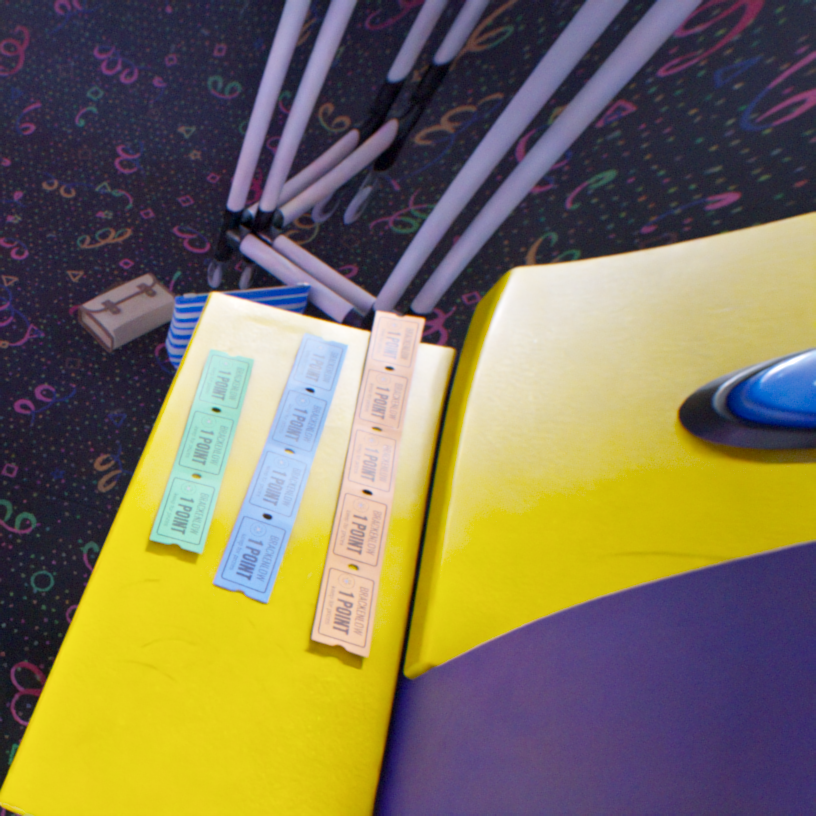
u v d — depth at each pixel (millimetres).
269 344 374
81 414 1502
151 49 2112
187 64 2079
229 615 299
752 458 302
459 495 302
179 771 269
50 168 1927
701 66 1793
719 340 329
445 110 1890
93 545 1347
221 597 303
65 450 1458
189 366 368
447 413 344
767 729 149
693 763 154
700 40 1819
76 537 1357
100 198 1861
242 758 270
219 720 278
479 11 1522
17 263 1742
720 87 1761
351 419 349
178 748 273
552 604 276
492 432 318
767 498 294
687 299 340
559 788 175
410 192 1799
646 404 318
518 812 184
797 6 1801
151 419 1491
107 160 1936
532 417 320
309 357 366
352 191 1823
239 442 343
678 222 1640
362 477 329
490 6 1983
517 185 1124
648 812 157
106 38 2139
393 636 293
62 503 1395
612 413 318
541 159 1104
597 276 353
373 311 1306
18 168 1930
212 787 266
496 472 307
